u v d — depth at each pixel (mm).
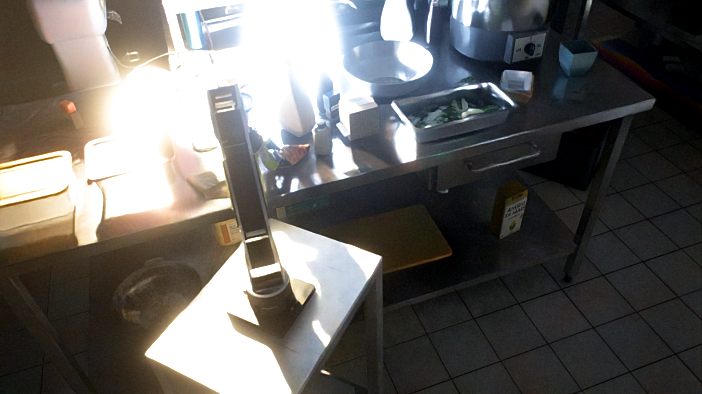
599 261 2326
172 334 1129
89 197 1409
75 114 1626
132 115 1693
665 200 2589
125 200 1395
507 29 1708
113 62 1988
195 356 1088
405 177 2449
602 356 1991
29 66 3423
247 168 1108
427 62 1724
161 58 3882
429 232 2166
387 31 1973
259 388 1030
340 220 2259
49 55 3423
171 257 2142
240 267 1258
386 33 1979
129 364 1793
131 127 1643
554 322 2107
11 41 3301
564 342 2040
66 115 1624
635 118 3098
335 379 1613
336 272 1235
